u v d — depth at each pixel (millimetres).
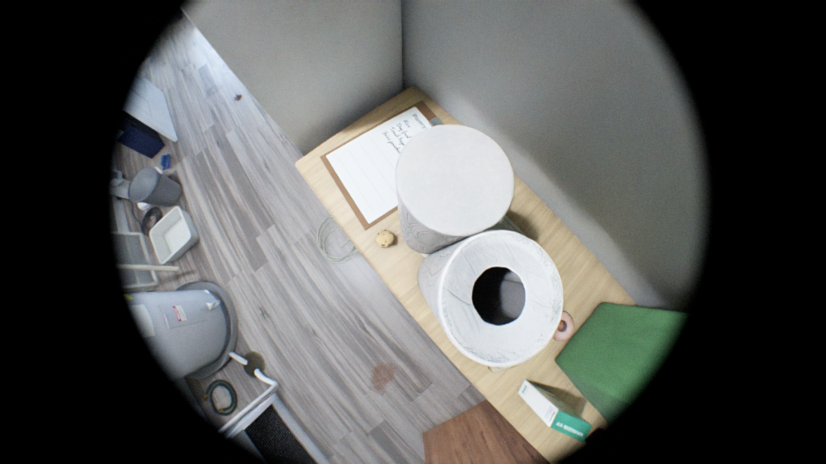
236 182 1464
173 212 1284
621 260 393
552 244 463
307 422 1008
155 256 1267
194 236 1272
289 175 1489
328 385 1084
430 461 799
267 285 1250
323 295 1246
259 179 1475
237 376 1066
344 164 510
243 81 319
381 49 471
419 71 543
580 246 462
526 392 347
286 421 952
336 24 354
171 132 1533
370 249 453
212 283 1231
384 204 481
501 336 146
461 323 146
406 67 574
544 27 254
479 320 152
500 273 257
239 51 280
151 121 1329
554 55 270
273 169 1502
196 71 1859
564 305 420
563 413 265
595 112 275
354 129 547
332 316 1209
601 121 276
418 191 173
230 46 266
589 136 306
